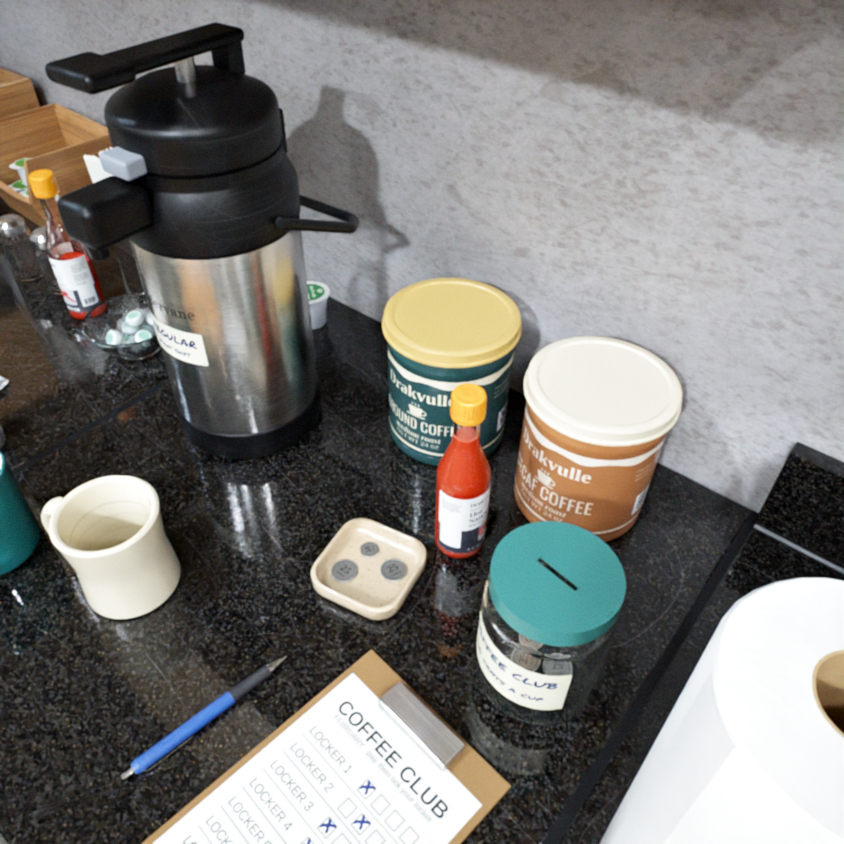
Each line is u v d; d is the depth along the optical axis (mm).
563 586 480
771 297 586
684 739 306
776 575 651
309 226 616
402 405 710
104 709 552
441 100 692
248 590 632
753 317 605
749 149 537
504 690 523
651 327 675
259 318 640
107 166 542
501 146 676
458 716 552
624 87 572
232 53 571
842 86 478
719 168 558
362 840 484
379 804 501
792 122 509
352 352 884
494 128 670
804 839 248
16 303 952
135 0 911
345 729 539
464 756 526
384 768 519
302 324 693
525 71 620
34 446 758
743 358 631
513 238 724
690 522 695
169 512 695
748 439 671
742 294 600
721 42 511
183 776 516
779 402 631
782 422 639
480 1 612
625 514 652
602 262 672
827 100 488
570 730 545
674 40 530
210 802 500
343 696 558
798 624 296
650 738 541
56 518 570
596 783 517
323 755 525
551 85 611
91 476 728
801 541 667
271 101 568
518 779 518
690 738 299
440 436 711
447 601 626
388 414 802
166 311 632
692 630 609
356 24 709
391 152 769
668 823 326
